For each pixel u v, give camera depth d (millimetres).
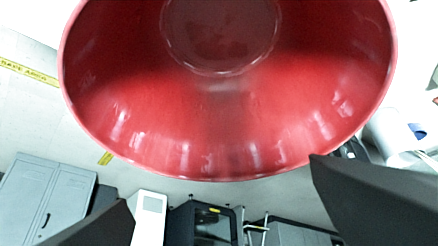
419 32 349
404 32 348
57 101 1570
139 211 2408
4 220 1720
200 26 326
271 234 3204
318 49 295
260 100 374
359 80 250
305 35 305
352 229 54
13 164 1912
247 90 384
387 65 205
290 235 3234
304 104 330
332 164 58
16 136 1832
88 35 210
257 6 308
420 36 354
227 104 387
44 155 2038
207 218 2826
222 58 367
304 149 322
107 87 276
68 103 221
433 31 348
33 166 1985
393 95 445
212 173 352
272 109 363
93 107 258
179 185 2543
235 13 314
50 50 1286
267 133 360
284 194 2811
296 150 329
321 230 3835
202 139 369
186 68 372
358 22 213
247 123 375
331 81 290
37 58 1321
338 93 283
